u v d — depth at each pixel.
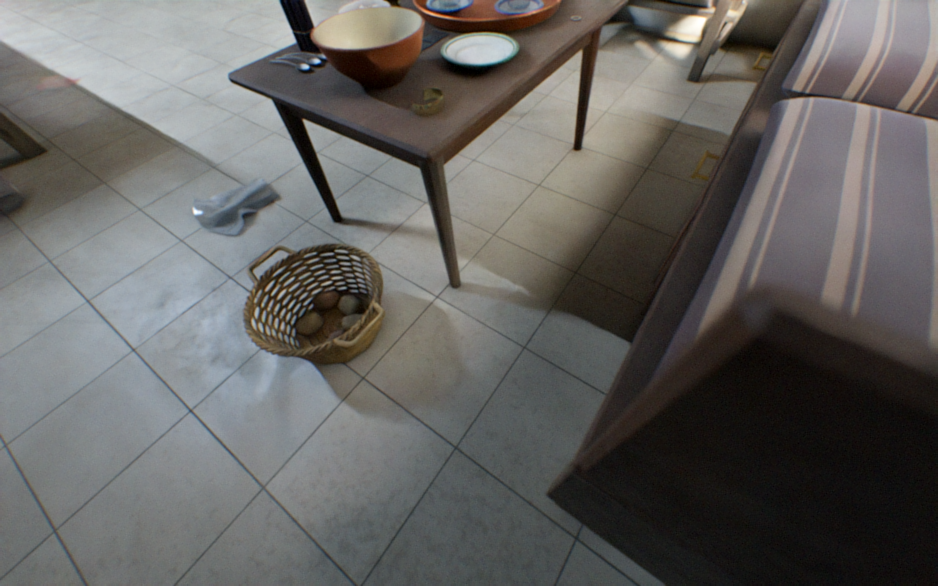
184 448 0.674
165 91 1.535
